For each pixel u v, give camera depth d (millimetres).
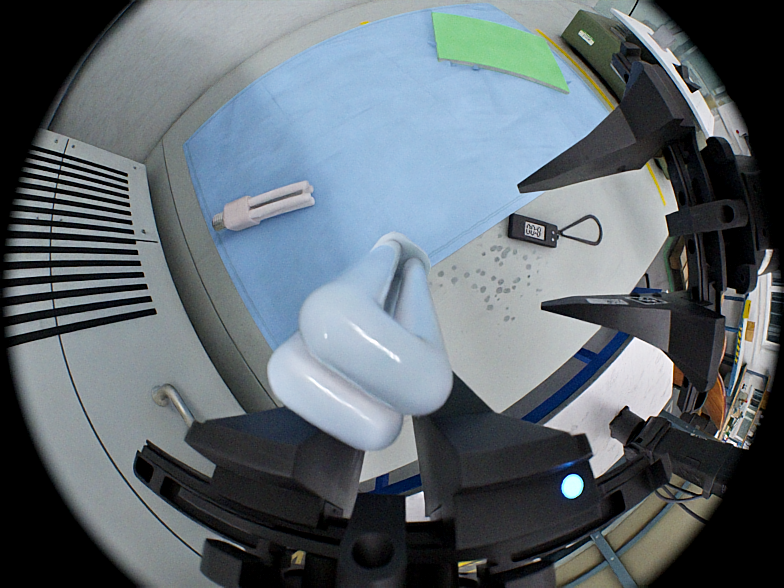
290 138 254
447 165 254
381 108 249
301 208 260
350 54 241
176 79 179
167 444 123
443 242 259
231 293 270
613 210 250
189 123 253
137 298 170
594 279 259
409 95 247
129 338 140
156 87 157
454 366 270
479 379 271
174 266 270
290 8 186
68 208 69
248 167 258
